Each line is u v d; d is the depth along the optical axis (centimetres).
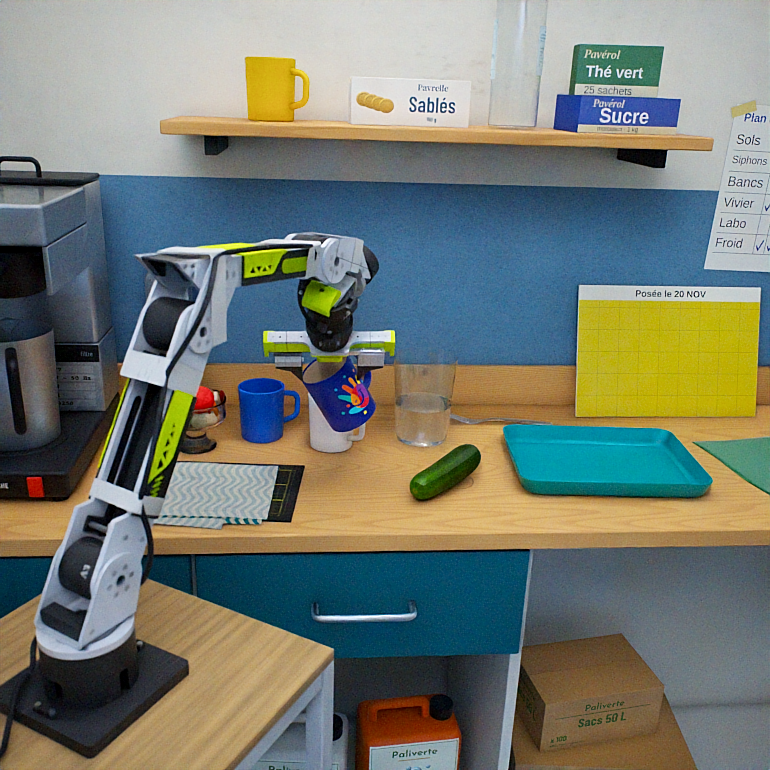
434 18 135.1
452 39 136.4
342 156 141.7
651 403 155.9
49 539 108.0
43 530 109.6
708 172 148.0
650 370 155.4
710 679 189.0
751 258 154.4
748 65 141.9
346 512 117.1
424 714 152.2
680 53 140.3
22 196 110.3
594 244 151.0
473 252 149.7
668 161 146.7
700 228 151.6
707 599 180.7
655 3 137.1
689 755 149.0
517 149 143.7
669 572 177.3
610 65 126.7
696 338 155.8
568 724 147.6
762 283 156.5
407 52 136.6
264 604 115.3
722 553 176.7
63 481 115.5
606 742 151.3
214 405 135.5
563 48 138.4
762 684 190.8
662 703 161.6
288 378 154.1
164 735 79.3
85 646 78.7
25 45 131.5
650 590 178.6
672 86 142.1
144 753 77.1
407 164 143.1
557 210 148.2
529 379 158.3
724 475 133.0
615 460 136.5
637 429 143.1
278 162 141.2
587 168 145.9
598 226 149.9
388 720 151.3
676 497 124.6
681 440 146.1
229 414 150.4
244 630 95.0
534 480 122.3
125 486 85.5
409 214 146.2
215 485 121.9
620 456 138.1
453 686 174.2
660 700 151.2
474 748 151.8
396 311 152.5
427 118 128.8
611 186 147.4
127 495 80.5
